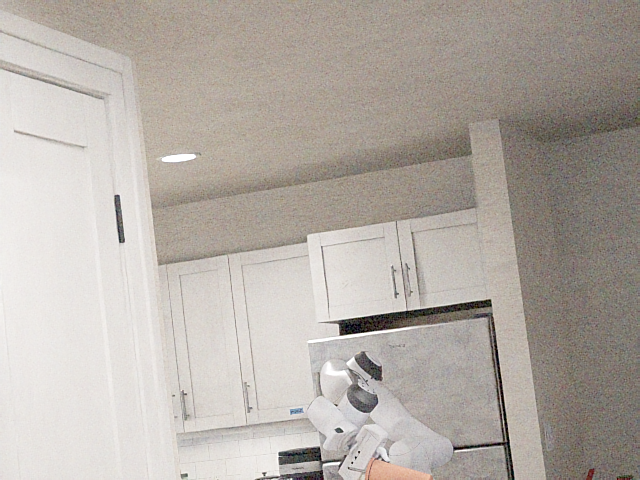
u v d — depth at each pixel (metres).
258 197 7.325
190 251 7.428
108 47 2.974
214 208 7.399
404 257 6.435
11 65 2.617
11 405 2.470
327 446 4.598
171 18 4.026
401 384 6.238
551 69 5.275
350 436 4.627
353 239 6.516
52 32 2.738
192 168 6.441
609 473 6.697
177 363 7.057
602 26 4.715
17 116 2.622
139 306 2.915
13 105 2.615
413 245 6.433
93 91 2.886
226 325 6.987
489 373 6.118
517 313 6.041
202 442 7.341
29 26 2.664
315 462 6.516
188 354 7.049
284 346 6.895
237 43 4.380
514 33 4.668
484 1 4.238
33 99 2.681
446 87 5.370
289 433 7.196
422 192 7.054
